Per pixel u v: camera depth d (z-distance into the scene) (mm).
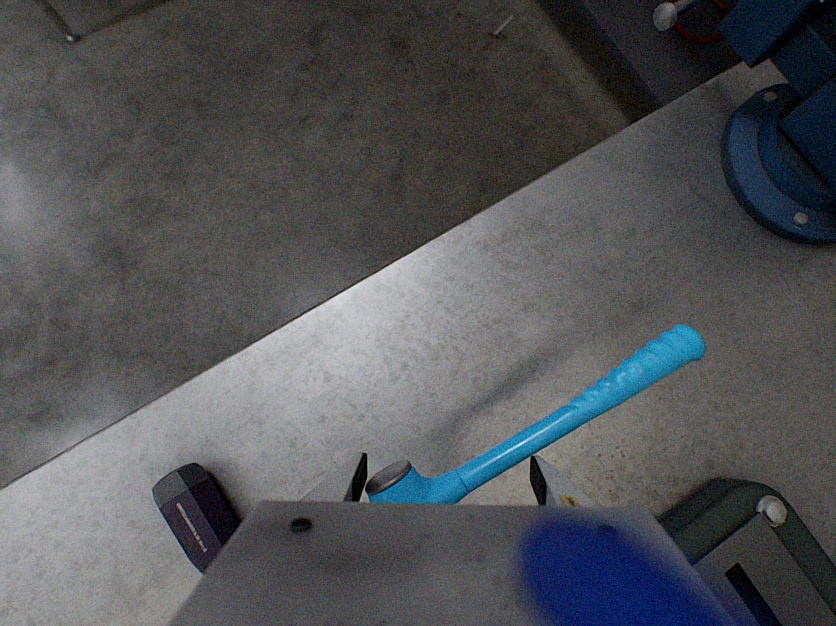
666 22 375
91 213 1307
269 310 1286
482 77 1483
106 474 347
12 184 1309
